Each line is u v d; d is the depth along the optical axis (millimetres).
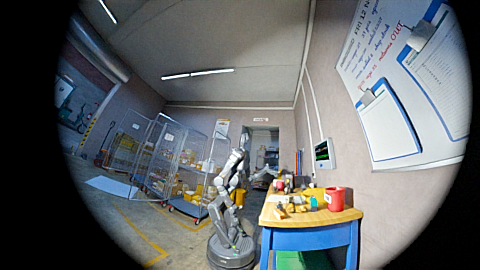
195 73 2256
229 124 2834
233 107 3103
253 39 1623
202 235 751
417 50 142
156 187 1190
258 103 3135
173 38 1554
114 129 1602
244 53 1858
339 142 660
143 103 2647
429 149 110
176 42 1630
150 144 1173
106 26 976
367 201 285
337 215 320
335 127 740
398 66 232
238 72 2262
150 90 2932
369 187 307
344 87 632
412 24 145
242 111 3035
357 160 442
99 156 918
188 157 1972
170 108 3435
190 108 3318
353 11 423
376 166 298
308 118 1490
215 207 748
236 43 1694
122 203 560
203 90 2911
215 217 683
